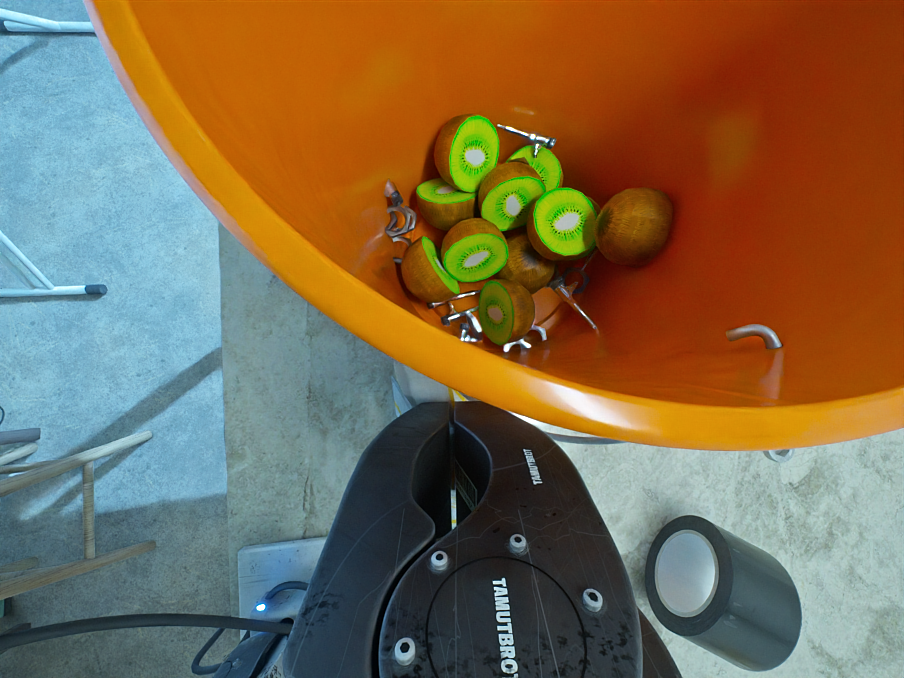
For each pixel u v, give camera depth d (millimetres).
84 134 1134
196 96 75
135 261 1107
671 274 231
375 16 188
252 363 327
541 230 279
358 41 187
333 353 333
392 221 300
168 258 1114
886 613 343
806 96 169
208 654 1017
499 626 62
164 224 1124
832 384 77
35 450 1033
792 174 173
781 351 108
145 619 172
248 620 204
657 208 241
